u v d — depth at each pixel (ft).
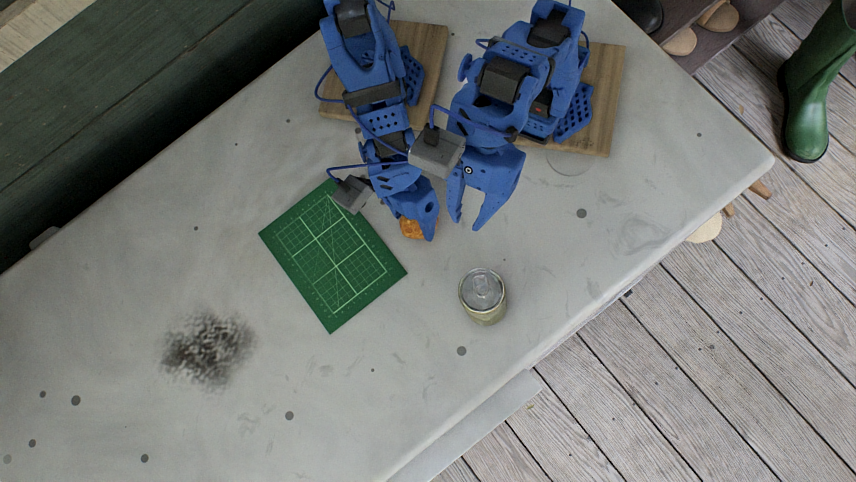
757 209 5.419
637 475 5.048
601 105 2.772
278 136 3.010
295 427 2.682
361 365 2.706
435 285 2.745
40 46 2.624
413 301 2.741
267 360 2.765
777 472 4.924
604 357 5.289
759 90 5.645
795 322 5.159
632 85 2.839
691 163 2.723
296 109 3.031
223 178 2.997
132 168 3.595
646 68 2.849
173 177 3.032
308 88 3.049
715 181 2.692
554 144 2.759
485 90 1.687
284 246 2.867
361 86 2.200
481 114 1.723
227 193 2.976
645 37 2.889
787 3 5.799
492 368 2.633
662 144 2.759
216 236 2.932
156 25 2.917
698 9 4.148
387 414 2.645
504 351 2.642
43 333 2.933
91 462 2.762
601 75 2.804
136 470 2.728
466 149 1.820
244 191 2.967
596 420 5.183
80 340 2.901
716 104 2.774
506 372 2.625
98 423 2.798
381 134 2.248
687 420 5.094
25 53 2.543
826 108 5.529
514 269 2.716
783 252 5.297
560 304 2.657
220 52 3.318
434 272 2.759
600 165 2.773
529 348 2.632
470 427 2.649
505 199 1.873
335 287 2.791
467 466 5.236
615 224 2.705
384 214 2.850
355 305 2.761
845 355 5.053
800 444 4.949
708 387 5.131
